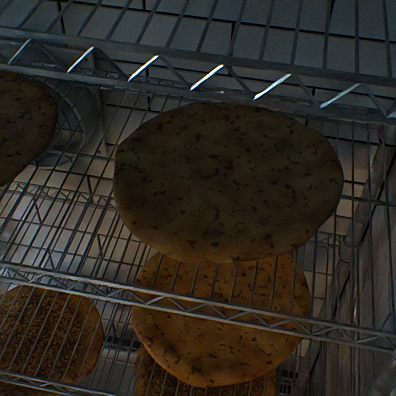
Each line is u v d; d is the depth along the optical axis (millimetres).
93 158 739
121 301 622
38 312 1241
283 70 367
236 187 696
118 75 879
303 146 754
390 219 974
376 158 881
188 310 610
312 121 998
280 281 961
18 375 837
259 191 692
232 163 724
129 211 652
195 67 963
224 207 670
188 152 739
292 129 772
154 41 942
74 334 1210
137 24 925
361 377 1003
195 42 928
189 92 396
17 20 965
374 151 1020
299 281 957
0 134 750
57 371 1146
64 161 1089
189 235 636
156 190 684
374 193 928
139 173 706
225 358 855
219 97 394
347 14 842
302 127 776
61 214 1339
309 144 753
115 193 678
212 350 867
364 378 978
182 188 691
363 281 1119
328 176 705
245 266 981
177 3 883
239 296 937
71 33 962
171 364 841
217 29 903
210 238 632
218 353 863
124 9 412
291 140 760
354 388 872
